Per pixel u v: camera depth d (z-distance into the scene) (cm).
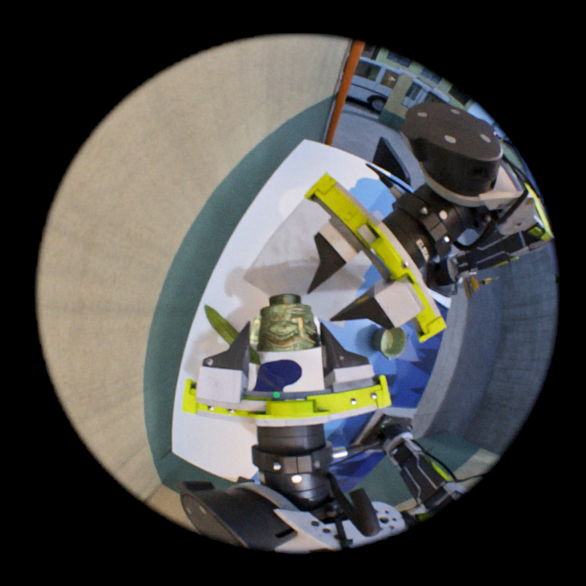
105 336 12.8
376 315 13.6
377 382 13.2
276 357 36.3
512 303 126.7
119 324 16.5
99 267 10.4
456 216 7.0
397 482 42.7
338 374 12.3
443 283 38.3
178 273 32.4
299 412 9.0
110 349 13.9
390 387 37.3
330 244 13.4
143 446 15.6
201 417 31.5
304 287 39.0
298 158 45.5
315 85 29.9
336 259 13.6
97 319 11.0
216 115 15.2
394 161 56.1
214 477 37.8
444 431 109.0
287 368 35.8
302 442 7.8
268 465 6.2
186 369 33.4
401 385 37.7
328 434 34.0
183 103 7.0
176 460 33.8
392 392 37.2
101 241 9.5
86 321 8.4
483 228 6.1
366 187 46.0
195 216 30.2
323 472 6.4
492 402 92.2
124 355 17.8
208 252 42.8
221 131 20.2
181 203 23.8
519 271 105.6
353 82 126.7
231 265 38.3
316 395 12.2
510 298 135.4
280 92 22.1
